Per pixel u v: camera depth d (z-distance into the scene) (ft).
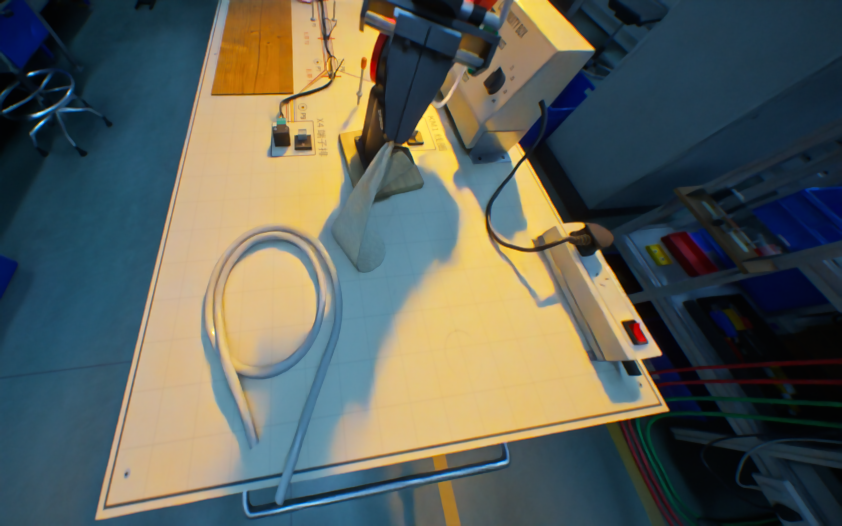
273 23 1.869
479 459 3.124
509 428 0.838
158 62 6.228
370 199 0.904
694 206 2.677
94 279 3.789
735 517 3.036
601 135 4.330
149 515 2.718
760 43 2.784
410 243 1.126
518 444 3.219
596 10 7.465
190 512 2.749
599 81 7.168
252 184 1.214
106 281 3.787
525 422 0.849
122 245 4.056
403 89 0.699
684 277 3.341
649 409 0.891
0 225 4.071
